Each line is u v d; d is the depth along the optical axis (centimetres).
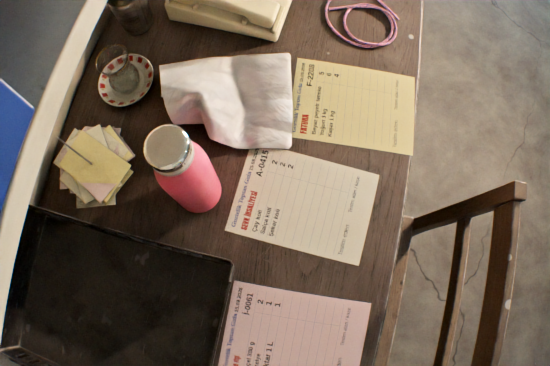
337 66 71.8
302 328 60.8
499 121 150.2
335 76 71.3
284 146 67.6
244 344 60.2
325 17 74.2
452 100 152.2
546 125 150.2
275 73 69.5
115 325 60.3
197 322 60.7
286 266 63.3
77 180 63.3
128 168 63.6
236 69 71.2
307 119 69.2
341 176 66.8
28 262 60.8
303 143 68.2
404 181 66.6
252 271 63.1
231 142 66.7
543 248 137.3
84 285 61.8
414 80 71.3
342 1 75.6
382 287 62.4
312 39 73.2
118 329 60.1
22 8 20.9
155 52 72.7
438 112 150.8
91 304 61.0
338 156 67.7
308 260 63.5
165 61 72.1
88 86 71.1
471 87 153.8
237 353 59.8
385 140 68.4
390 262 63.4
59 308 60.7
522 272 135.2
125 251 63.3
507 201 59.0
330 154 67.7
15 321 57.7
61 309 60.7
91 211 65.3
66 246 63.3
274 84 69.0
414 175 144.5
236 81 70.7
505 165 145.6
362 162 67.4
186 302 61.4
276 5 68.9
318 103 70.0
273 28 70.0
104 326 60.2
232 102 67.9
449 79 154.5
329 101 70.1
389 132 68.7
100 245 63.5
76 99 70.4
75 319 60.3
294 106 69.8
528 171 145.0
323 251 63.8
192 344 59.8
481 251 137.5
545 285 133.6
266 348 60.1
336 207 65.5
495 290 56.6
